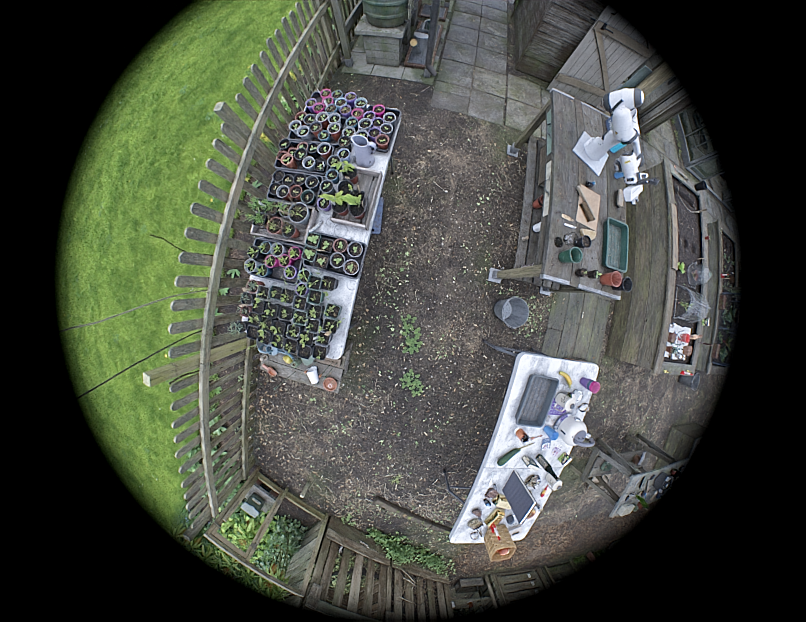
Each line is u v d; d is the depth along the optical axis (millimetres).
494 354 1914
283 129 1548
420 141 2002
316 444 1865
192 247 1936
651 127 1850
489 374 1902
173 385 932
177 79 2022
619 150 1187
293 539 1609
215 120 1992
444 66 2052
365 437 1874
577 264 1146
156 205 1964
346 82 2037
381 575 1368
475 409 1887
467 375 1904
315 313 1127
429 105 2027
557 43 1513
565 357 1910
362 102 1175
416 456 1865
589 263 1147
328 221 1212
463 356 1910
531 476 1128
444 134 2008
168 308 1909
